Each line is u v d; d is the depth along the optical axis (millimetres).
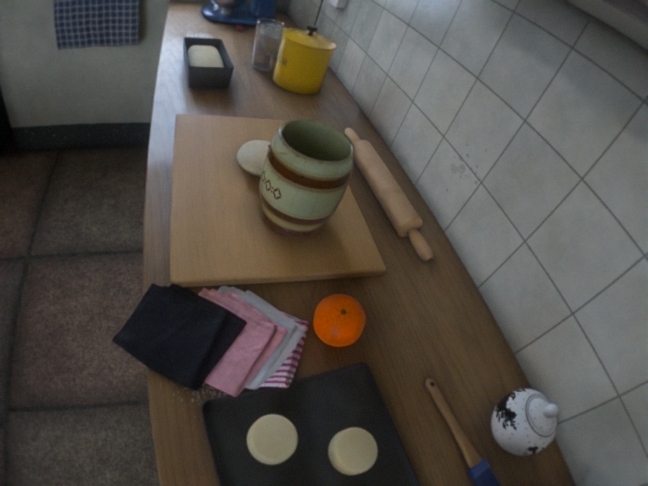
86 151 1851
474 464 422
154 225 553
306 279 563
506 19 534
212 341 437
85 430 998
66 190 1629
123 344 406
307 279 564
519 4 500
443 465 422
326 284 576
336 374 471
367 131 962
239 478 351
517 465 442
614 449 381
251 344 457
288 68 948
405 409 467
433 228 757
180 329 445
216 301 490
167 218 570
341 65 1147
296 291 551
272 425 379
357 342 521
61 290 1293
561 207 491
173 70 917
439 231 756
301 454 389
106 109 1741
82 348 1178
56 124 1683
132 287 1416
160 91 825
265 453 356
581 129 442
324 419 426
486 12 572
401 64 845
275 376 437
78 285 1335
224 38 1178
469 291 661
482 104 623
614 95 382
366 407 452
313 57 917
